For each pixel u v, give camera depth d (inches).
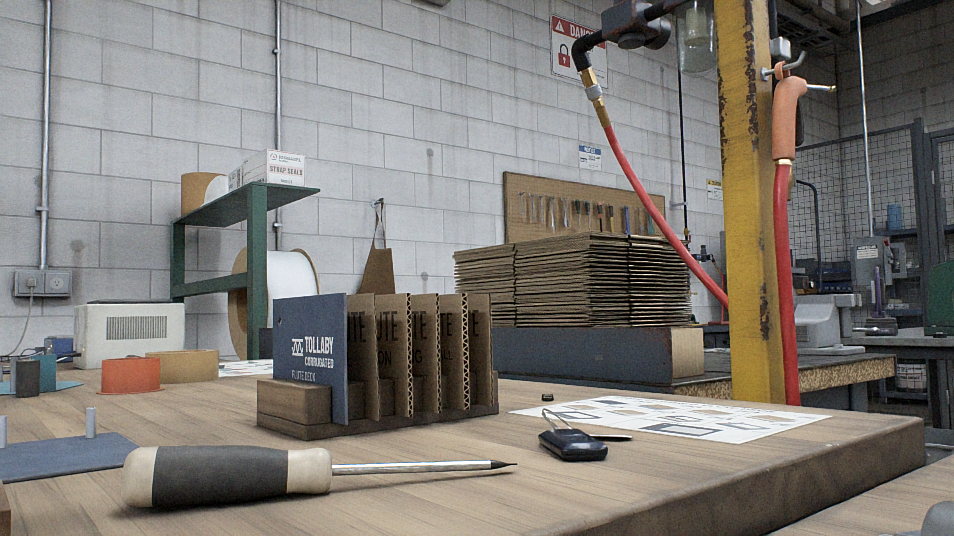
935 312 101.83
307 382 22.39
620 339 37.25
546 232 177.37
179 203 120.89
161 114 119.96
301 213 135.43
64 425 24.95
